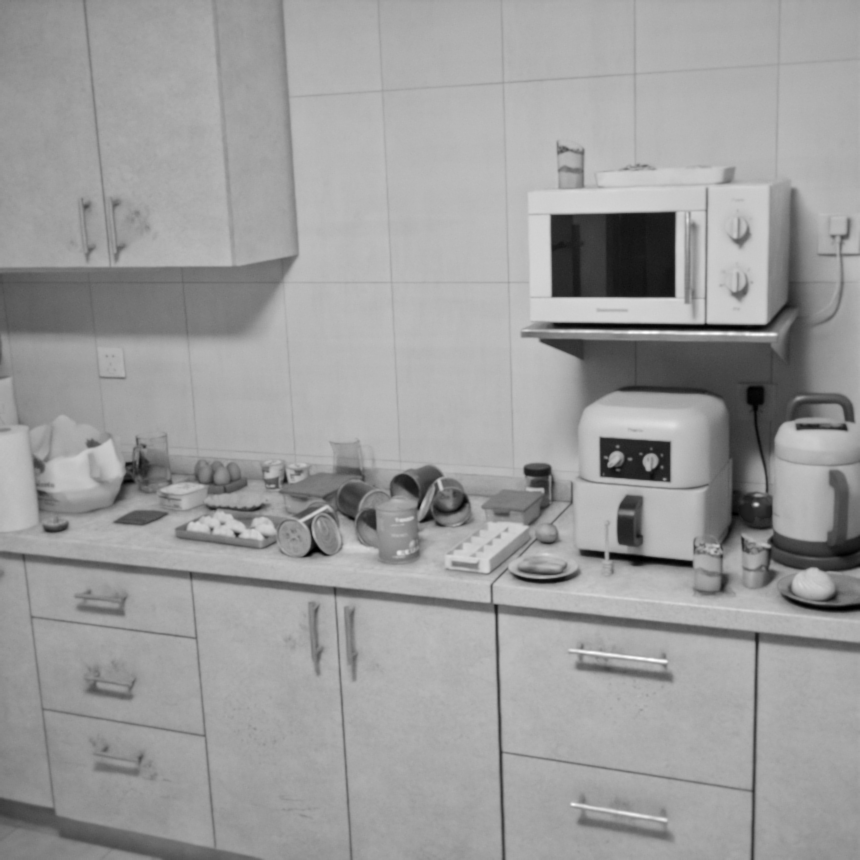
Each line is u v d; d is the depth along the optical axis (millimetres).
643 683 2283
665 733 2288
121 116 2741
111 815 2887
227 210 2690
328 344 3031
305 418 3104
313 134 2919
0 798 3045
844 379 2574
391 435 3020
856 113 2450
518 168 2744
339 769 2599
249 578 2578
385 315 2953
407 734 2512
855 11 2409
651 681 2276
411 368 2958
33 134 2844
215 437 3224
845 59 2435
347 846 2637
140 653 2740
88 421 3375
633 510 2311
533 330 2394
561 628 2323
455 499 2806
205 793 2759
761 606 2163
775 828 2246
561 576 2332
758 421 2663
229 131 2678
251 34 2745
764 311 2224
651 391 2520
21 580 2829
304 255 3001
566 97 2666
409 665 2473
